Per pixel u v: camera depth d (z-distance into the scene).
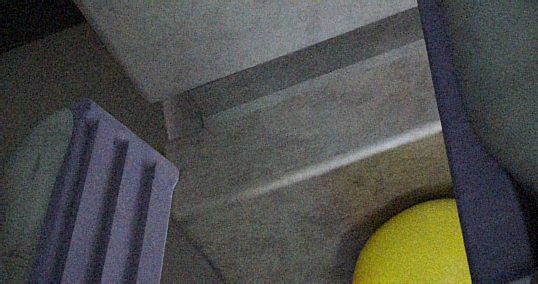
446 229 0.306
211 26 0.304
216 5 0.296
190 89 0.333
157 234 0.084
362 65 0.339
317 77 0.343
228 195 0.308
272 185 0.306
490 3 0.053
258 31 0.311
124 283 0.078
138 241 0.082
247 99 0.345
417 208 0.323
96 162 0.080
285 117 0.321
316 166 0.304
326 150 0.306
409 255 0.305
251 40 0.314
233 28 0.307
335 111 0.316
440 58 0.055
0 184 0.082
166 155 0.329
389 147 0.302
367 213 0.336
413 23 0.329
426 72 0.313
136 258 0.081
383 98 0.312
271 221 0.325
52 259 0.071
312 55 0.332
